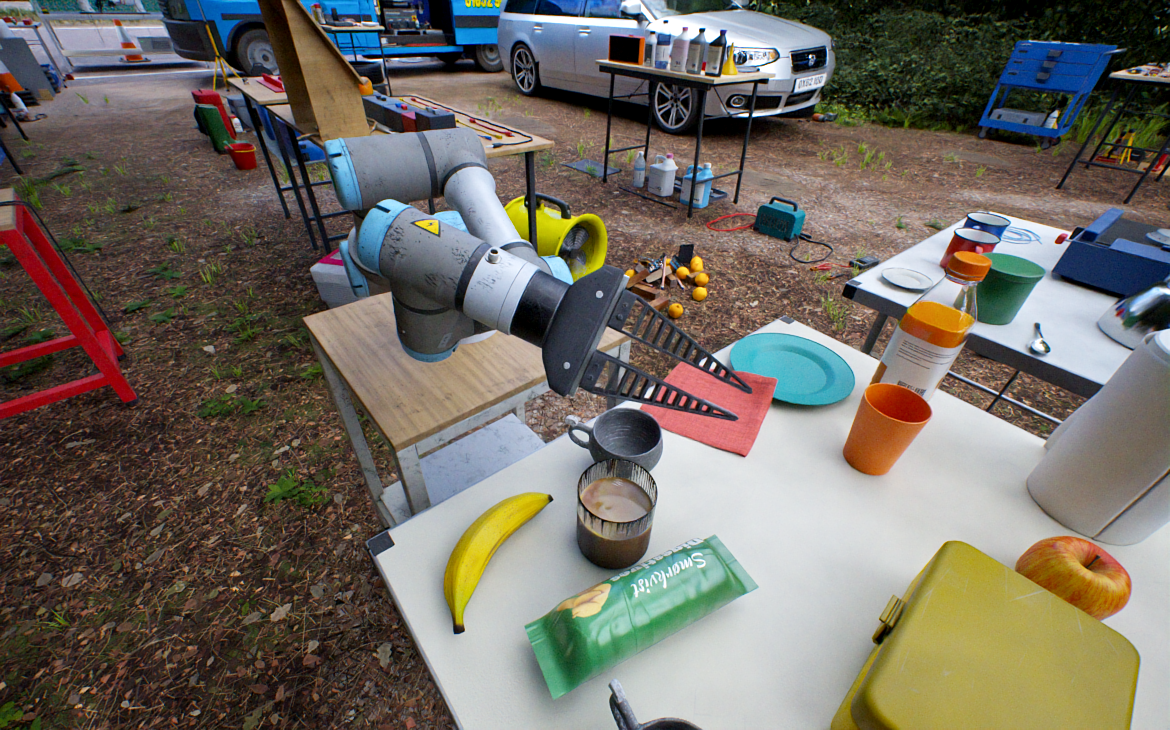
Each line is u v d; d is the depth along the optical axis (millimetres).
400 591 485
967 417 712
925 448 660
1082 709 347
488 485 592
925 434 681
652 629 413
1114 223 1178
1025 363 854
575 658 395
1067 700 352
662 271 2476
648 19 5045
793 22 5181
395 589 486
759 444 658
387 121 1772
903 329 647
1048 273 1108
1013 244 1240
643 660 440
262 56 6889
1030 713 345
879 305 1012
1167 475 484
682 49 2904
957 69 6127
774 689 424
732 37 4555
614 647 399
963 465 637
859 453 611
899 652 375
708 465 626
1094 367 820
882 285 1040
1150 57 6085
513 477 603
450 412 734
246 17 6545
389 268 388
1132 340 861
